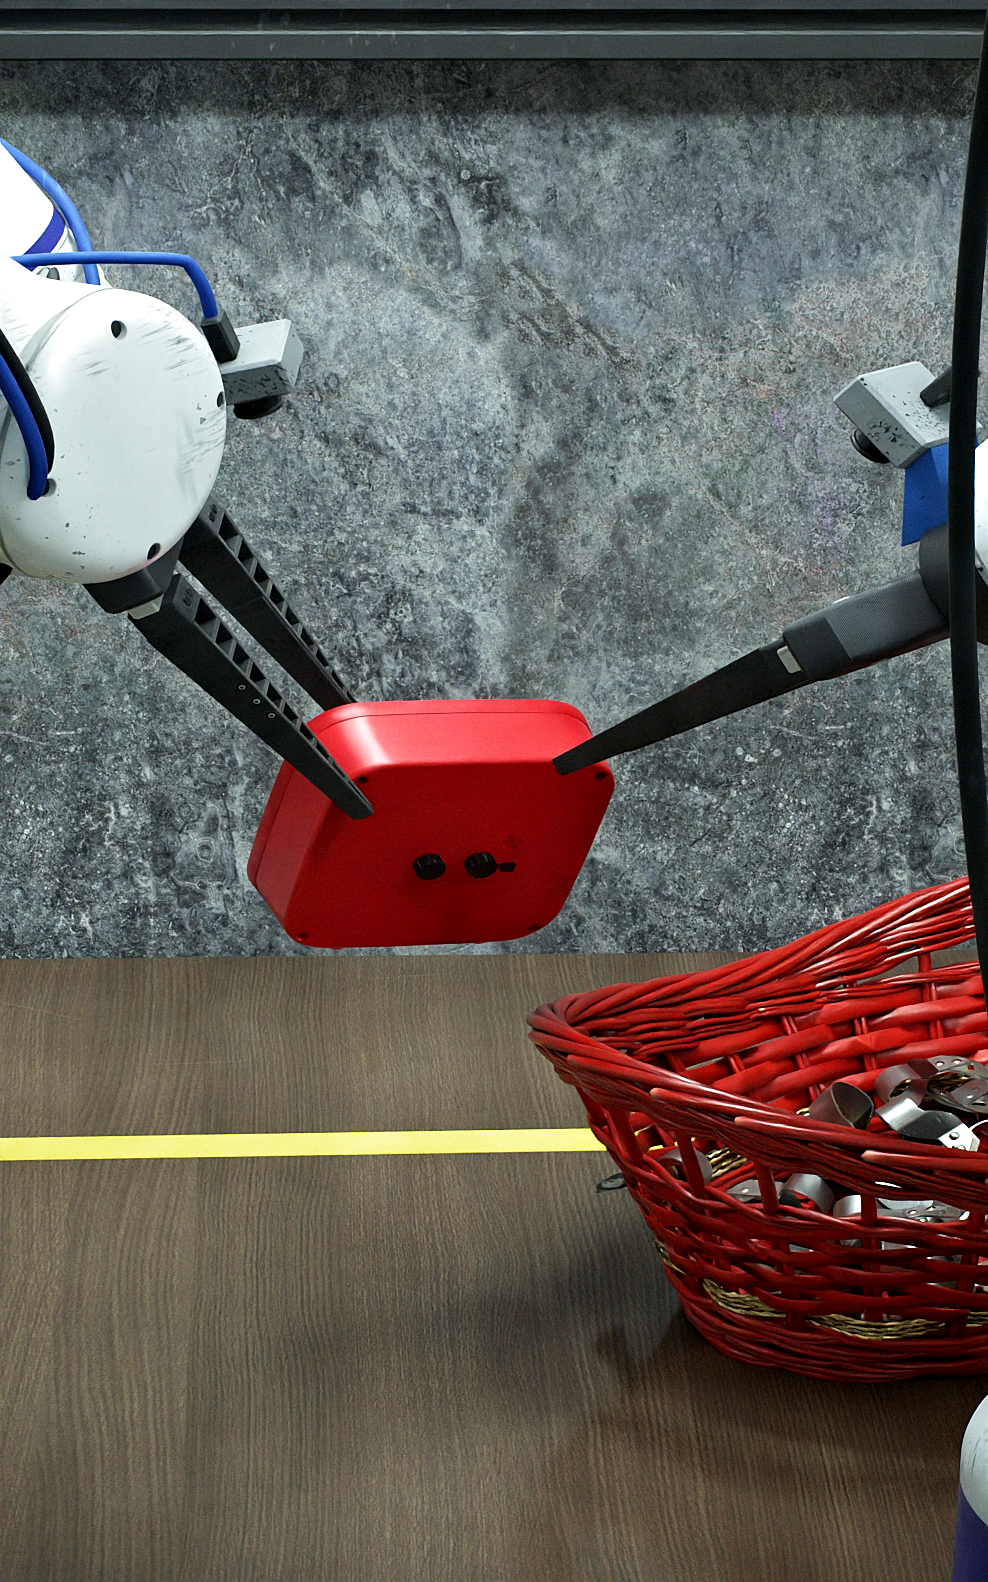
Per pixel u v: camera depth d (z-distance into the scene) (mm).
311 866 1458
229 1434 1470
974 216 734
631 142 1794
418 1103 1775
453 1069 1814
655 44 1737
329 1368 1522
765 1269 1483
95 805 1916
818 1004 1690
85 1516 1410
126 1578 1368
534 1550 1388
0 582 1140
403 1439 1467
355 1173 1700
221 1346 1540
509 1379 1514
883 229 1815
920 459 1297
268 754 1909
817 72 1784
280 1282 1596
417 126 1786
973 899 761
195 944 1949
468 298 1820
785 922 1958
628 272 1818
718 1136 1439
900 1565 1379
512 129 1789
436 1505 1419
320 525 1862
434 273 1815
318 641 1886
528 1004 1893
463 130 1788
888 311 1831
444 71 1777
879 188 1807
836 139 1797
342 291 1816
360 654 1890
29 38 1724
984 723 1918
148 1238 1635
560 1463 1450
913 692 1910
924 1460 1454
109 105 1777
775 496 1866
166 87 1774
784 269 1821
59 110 1777
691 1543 1393
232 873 1934
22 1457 1452
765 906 1953
